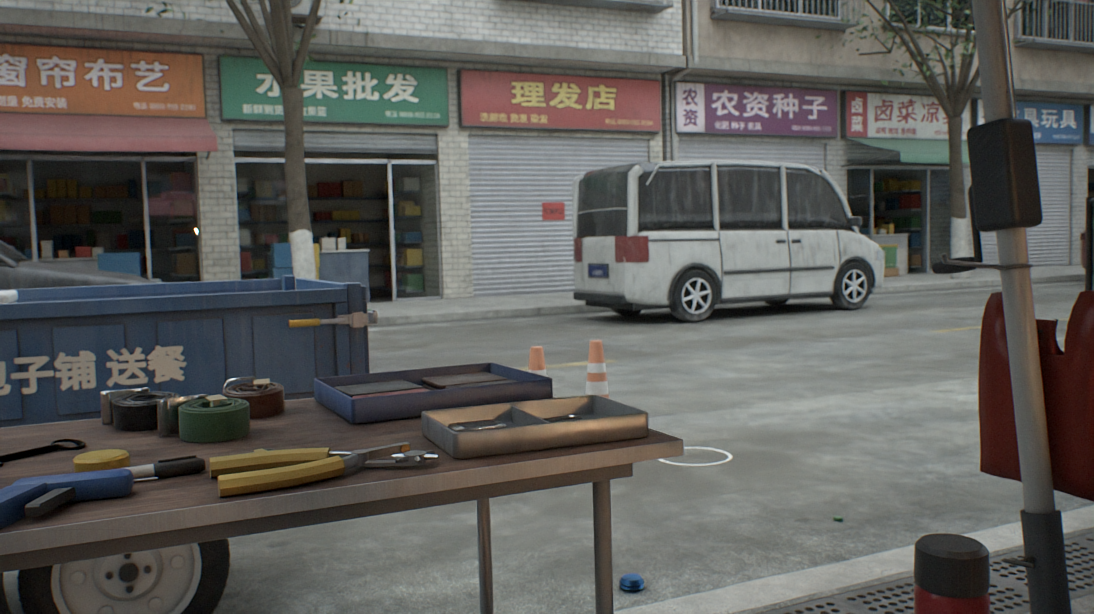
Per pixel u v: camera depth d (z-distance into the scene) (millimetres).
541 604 2391
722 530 2955
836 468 3700
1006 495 3253
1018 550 2692
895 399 5203
